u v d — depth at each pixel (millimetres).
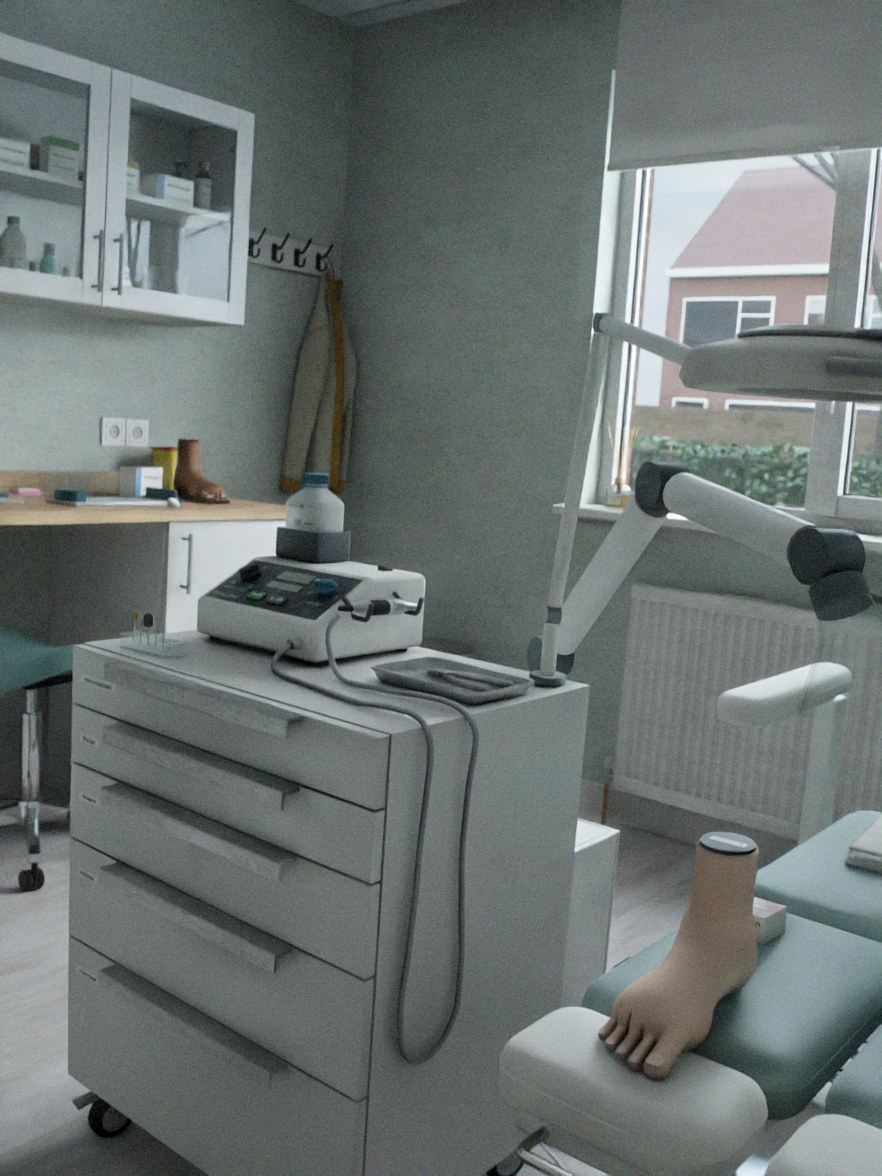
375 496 4043
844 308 3033
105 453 3433
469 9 3654
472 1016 1525
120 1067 1678
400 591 1746
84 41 3179
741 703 1639
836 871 1642
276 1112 1455
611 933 2679
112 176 2977
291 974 1419
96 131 2921
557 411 3538
